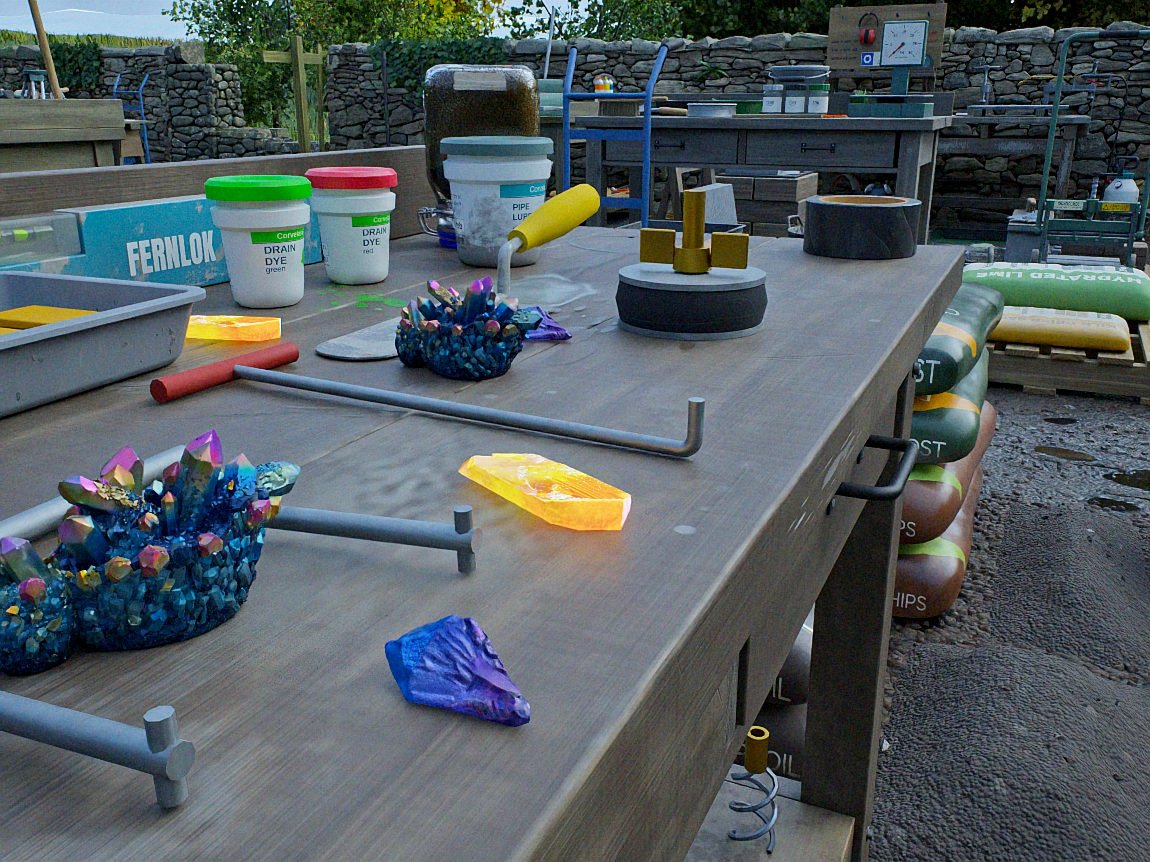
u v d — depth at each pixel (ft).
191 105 34.672
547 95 22.926
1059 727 4.781
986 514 7.970
